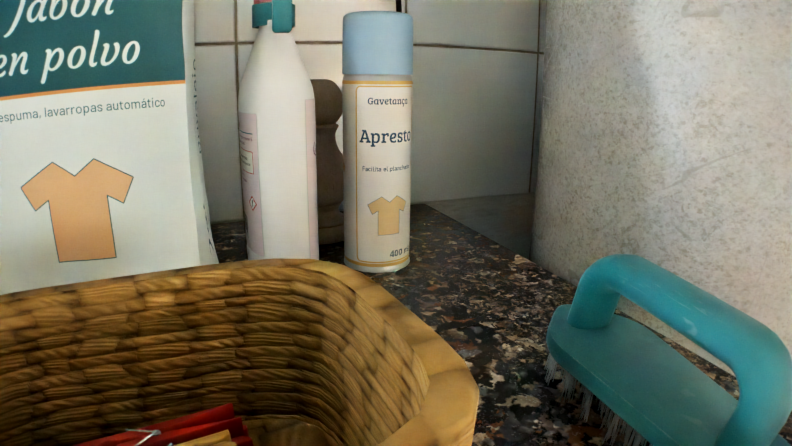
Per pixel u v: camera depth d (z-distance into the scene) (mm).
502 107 676
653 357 233
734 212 348
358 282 203
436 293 397
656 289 204
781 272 342
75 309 190
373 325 181
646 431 189
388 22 378
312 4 546
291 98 354
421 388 146
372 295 191
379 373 178
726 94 331
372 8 573
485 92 660
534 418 247
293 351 227
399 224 432
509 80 668
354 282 203
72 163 302
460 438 118
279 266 219
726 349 163
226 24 518
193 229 344
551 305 375
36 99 282
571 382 256
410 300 385
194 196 343
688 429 178
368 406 189
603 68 410
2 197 292
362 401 194
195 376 219
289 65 357
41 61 276
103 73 294
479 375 287
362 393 193
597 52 413
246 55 536
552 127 502
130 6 286
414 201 666
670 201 381
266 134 358
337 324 210
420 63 615
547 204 522
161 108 313
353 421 203
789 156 318
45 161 296
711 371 277
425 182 664
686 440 172
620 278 226
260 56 357
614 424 238
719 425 178
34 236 305
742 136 332
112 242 325
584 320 262
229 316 219
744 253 351
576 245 472
